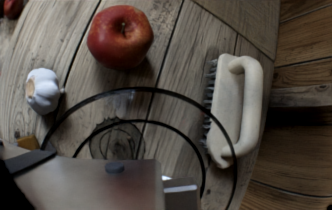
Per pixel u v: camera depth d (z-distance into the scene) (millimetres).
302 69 364
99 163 53
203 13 298
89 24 232
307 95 274
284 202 261
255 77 216
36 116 174
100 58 173
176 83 263
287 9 455
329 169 209
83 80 209
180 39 274
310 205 196
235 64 245
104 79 221
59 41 199
